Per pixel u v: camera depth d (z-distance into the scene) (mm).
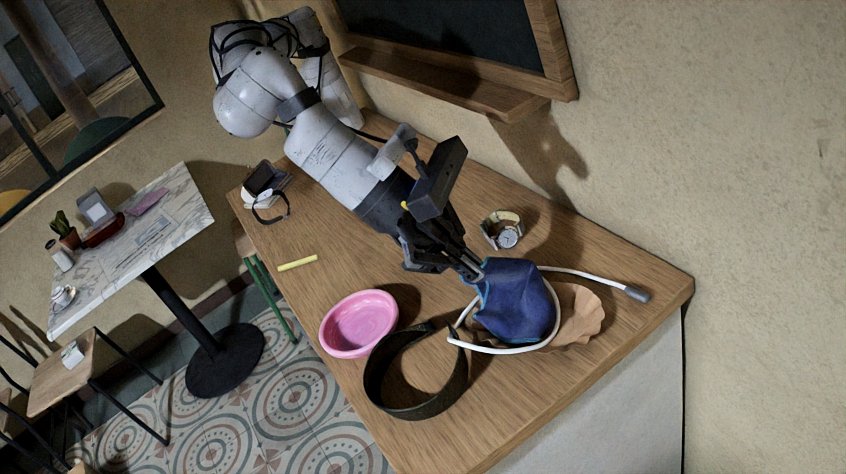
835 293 456
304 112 577
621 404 741
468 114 964
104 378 2490
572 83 642
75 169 2149
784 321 549
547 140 790
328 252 1002
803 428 605
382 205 607
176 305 2090
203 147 2330
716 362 723
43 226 2085
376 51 1080
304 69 1255
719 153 508
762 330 593
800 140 407
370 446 1738
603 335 652
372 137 660
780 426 652
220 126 2330
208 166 2376
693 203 589
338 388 1981
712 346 711
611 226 776
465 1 717
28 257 2094
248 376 2200
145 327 2519
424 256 615
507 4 642
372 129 1336
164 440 2039
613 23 529
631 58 539
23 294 2137
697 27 438
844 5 302
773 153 444
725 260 591
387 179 605
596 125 666
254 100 567
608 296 694
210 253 2547
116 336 2457
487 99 736
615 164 680
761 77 408
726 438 807
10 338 2168
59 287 1654
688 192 586
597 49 577
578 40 595
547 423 660
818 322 498
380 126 1332
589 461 769
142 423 1967
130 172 2206
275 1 1605
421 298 821
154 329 2548
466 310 762
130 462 2045
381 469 1657
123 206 2129
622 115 610
